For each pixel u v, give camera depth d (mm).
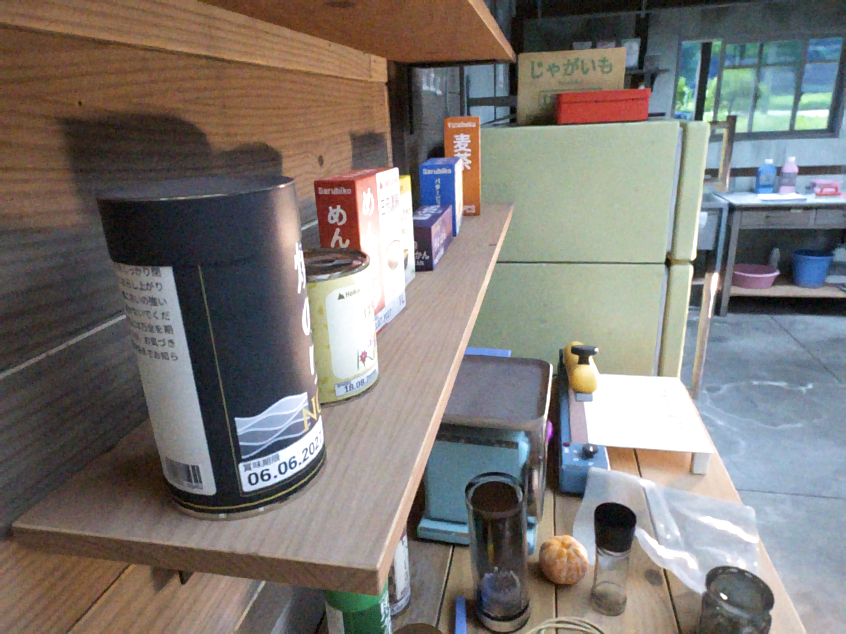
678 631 740
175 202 244
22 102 319
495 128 1319
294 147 660
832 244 4163
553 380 1410
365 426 386
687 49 28049
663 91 4049
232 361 274
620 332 1418
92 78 367
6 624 318
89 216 367
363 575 268
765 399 2870
